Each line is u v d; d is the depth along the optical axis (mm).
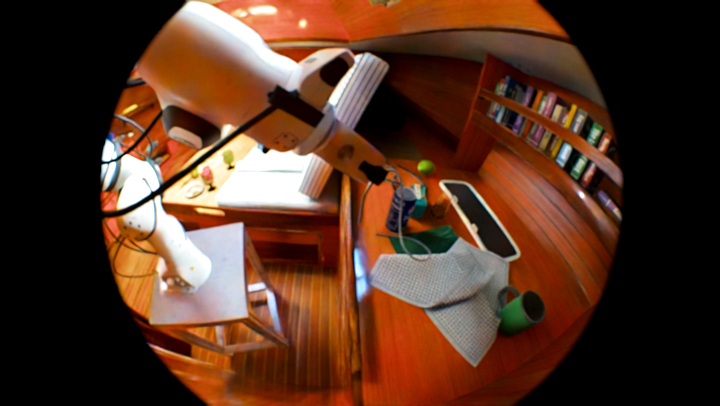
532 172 585
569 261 392
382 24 755
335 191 1065
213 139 162
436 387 214
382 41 1028
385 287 377
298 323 956
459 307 345
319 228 1039
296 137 167
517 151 456
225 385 263
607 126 254
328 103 205
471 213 607
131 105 1085
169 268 361
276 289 1101
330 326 976
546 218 514
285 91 128
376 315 328
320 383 694
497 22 253
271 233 1024
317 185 886
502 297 360
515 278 407
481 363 241
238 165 1079
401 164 817
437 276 404
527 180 608
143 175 261
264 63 118
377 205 586
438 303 341
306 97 152
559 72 302
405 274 403
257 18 1014
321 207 979
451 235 520
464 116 972
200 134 139
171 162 1785
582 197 246
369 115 1049
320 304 1079
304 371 735
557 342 205
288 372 710
